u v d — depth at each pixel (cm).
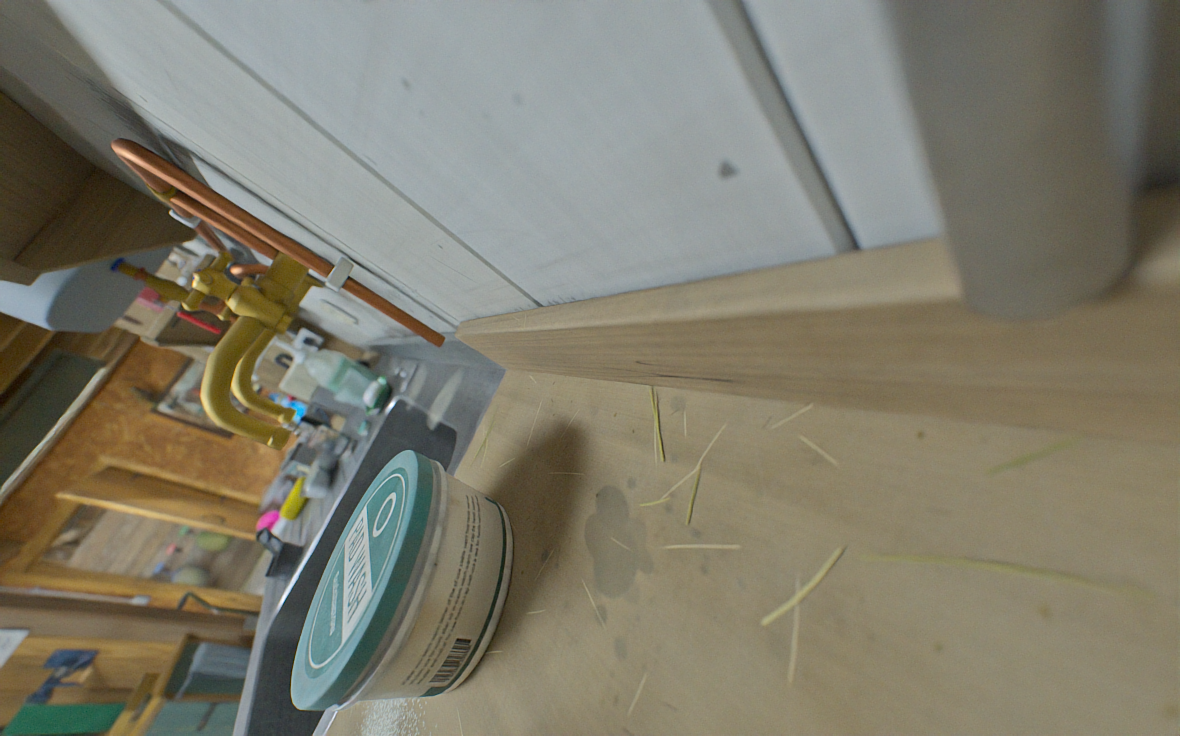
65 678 201.8
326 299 84.2
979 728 10.8
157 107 29.2
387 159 20.2
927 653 12.0
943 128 5.9
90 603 217.2
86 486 400.6
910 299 10.0
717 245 14.8
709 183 12.5
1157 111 7.3
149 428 469.0
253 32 16.4
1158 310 7.8
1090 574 10.7
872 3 7.5
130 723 198.8
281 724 61.5
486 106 13.9
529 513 29.9
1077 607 10.6
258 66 18.4
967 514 12.7
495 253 24.3
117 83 28.8
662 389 25.3
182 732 198.3
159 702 192.6
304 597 81.5
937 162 6.5
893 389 13.7
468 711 25.3
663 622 18.4
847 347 12.8
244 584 772.1
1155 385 9.3
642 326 18.4
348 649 21.3
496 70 12.4
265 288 46.6
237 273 61.5
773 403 19.2
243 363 61.6
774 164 11.0
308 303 112.0
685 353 18.9
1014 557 11.7
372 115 17.5
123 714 197.2
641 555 20.9
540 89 12.3
